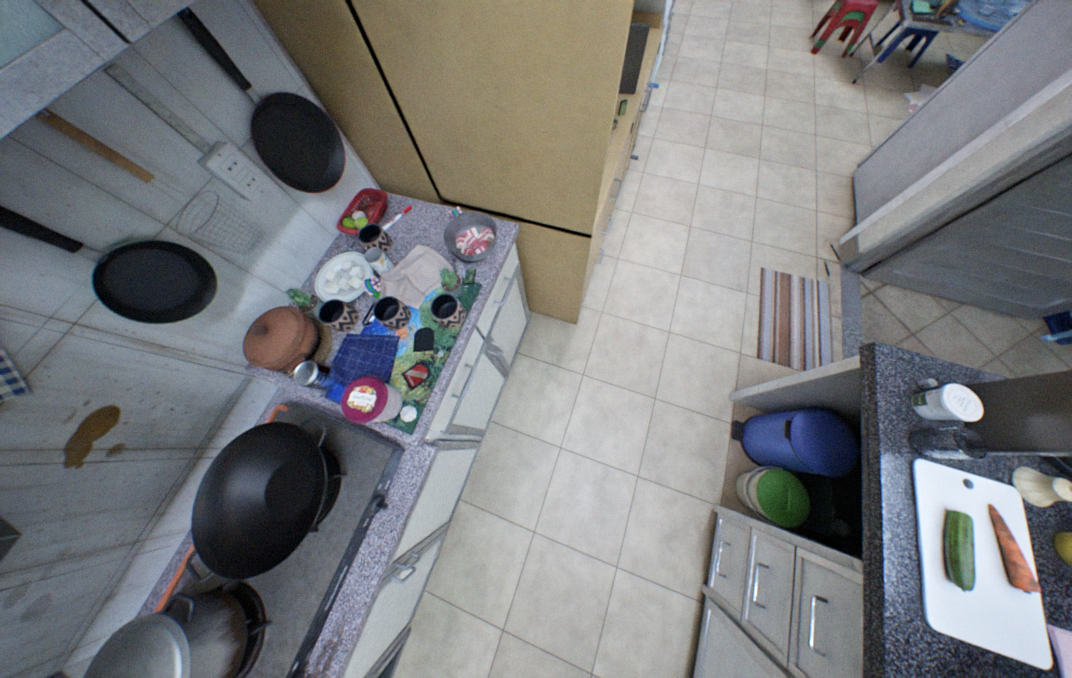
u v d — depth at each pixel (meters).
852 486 1.292
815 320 1.676
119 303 0.590
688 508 1.380
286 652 0.661
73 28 0.296
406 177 1.058
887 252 1.595
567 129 0.690
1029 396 0.607
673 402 1.566
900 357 0.772
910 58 2.533
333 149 0.902
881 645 0.569
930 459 0.679
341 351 0.858
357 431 0.861
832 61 2.570
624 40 0.503
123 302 0.597
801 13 2.893
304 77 0.809
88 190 0.523
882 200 1.717
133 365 0.647
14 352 0.495
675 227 1.983
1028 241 1.262
